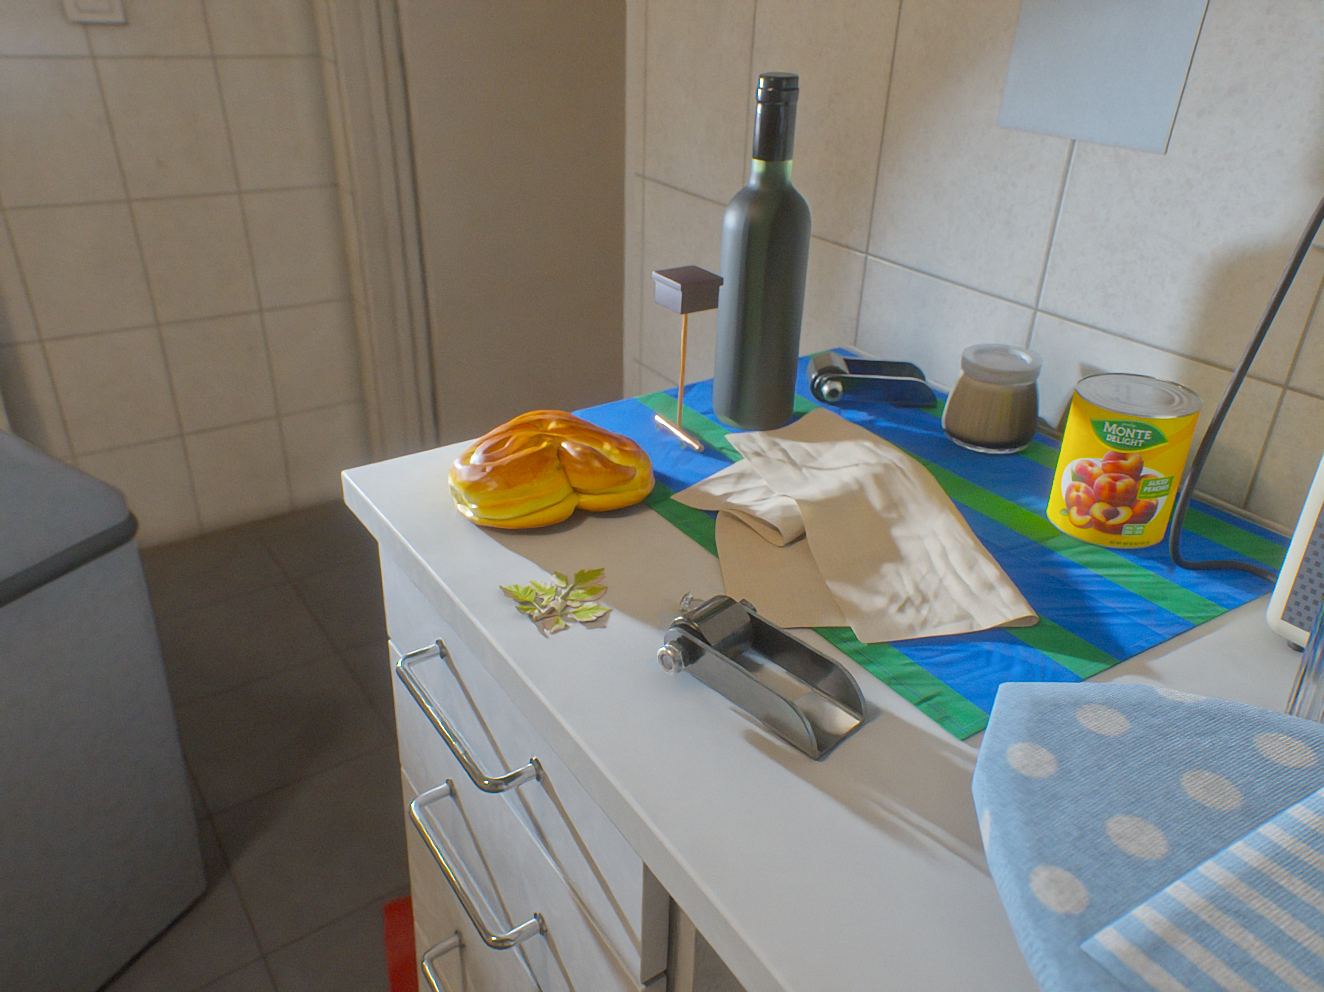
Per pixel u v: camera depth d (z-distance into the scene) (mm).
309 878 1634
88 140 2078
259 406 2448
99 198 2123
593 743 574
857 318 1094
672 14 1231
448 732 714
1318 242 723
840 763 565
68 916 1394
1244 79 746
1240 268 774
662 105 1287
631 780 550
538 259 2495
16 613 1222
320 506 2619
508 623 668
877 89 1004
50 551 1238
